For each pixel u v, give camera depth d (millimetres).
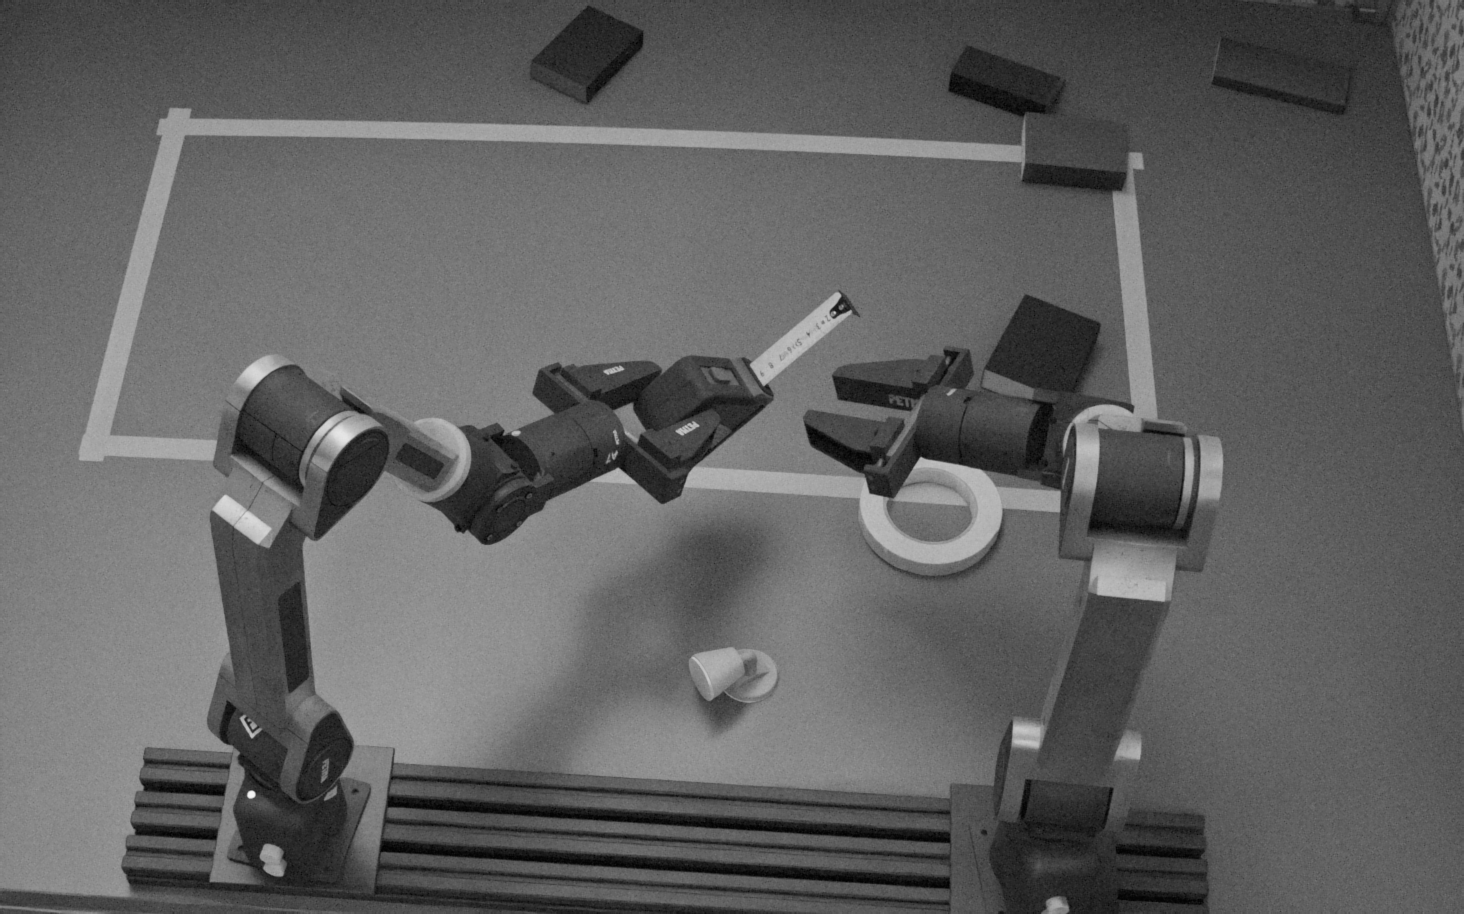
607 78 2093
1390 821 1703
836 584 1814
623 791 1691
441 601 1810
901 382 1652
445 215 2016
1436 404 1902
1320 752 1733
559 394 1673
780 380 1917
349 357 1936
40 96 2104
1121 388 1911
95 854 1702
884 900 1647
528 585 1817
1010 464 1579
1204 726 1746
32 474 1880
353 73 2109
